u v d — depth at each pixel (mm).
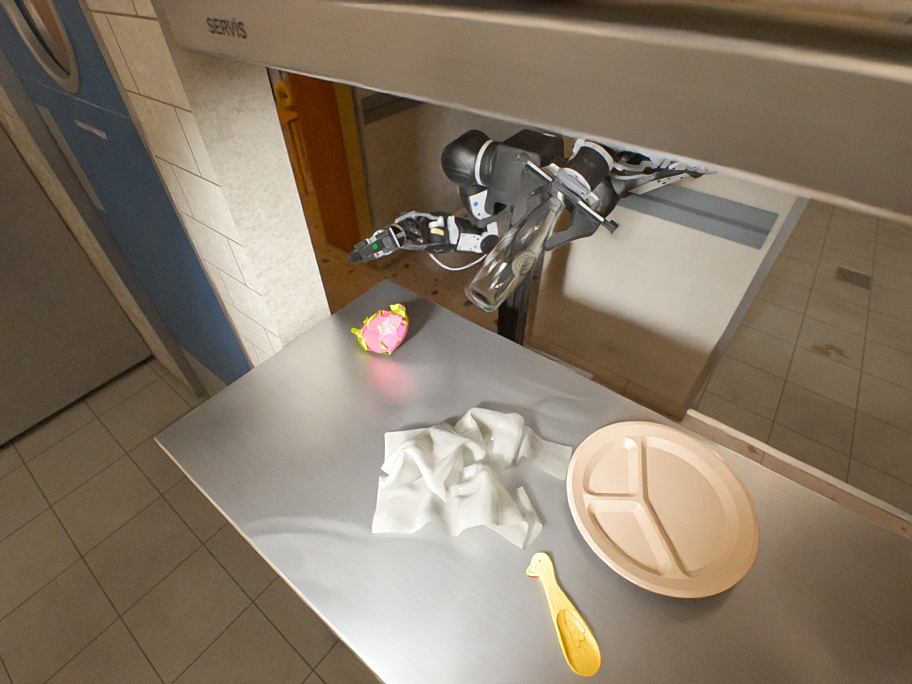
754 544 550
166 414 1937
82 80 832
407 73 308
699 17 233
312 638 1328
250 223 683
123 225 1259
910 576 537
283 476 648
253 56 400
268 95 619
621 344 1882
